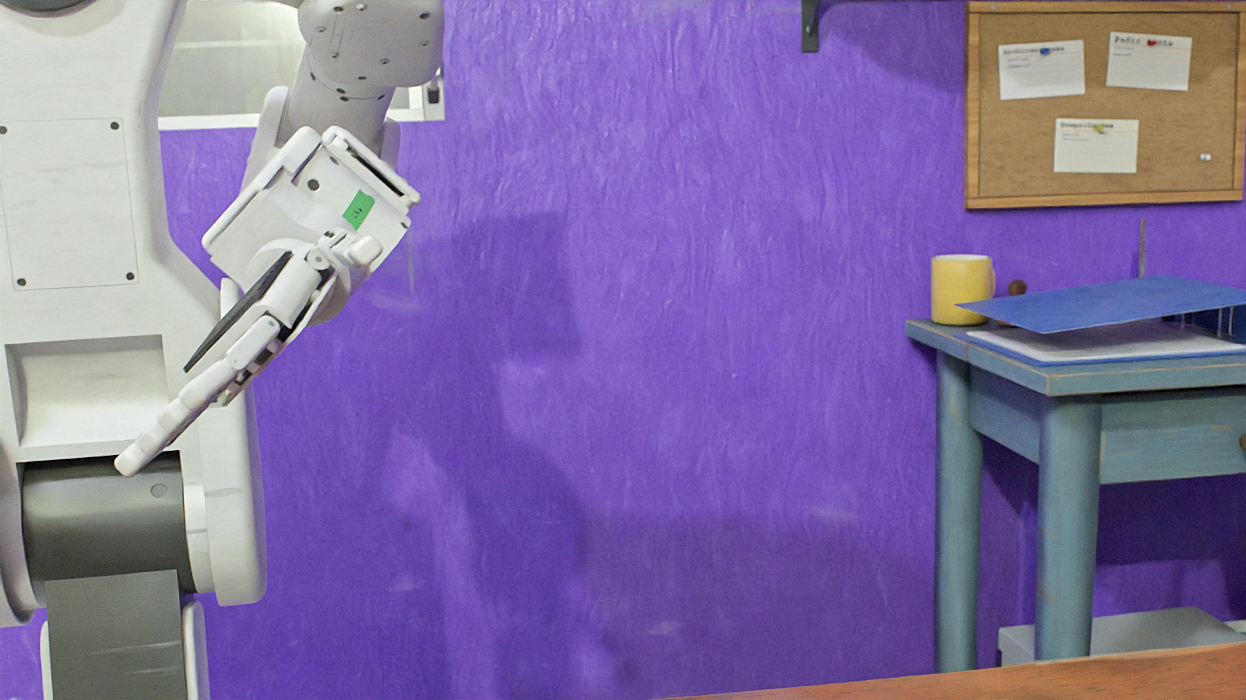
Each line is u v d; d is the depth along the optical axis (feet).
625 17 5.652
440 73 5.581
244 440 3.104
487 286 5.762
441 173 5.656
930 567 6.267
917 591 6.279
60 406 3.085
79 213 2.902
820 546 6.172
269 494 5.782
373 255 2.039
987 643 6.376
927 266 6.018
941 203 5.978
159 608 3.125
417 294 5.727
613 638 6.109
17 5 2.726
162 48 2.871
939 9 5.830
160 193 3.119
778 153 5.839
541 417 5.890
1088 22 5.885
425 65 3.282
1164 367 4.610
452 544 5.931
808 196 5.889
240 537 3.112
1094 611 6.428
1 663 5.742
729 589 6.146
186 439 3.103
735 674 6.222
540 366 5.852
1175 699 1.946
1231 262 6.223
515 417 5.874
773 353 5.987
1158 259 6.168
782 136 5.829
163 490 3.119
